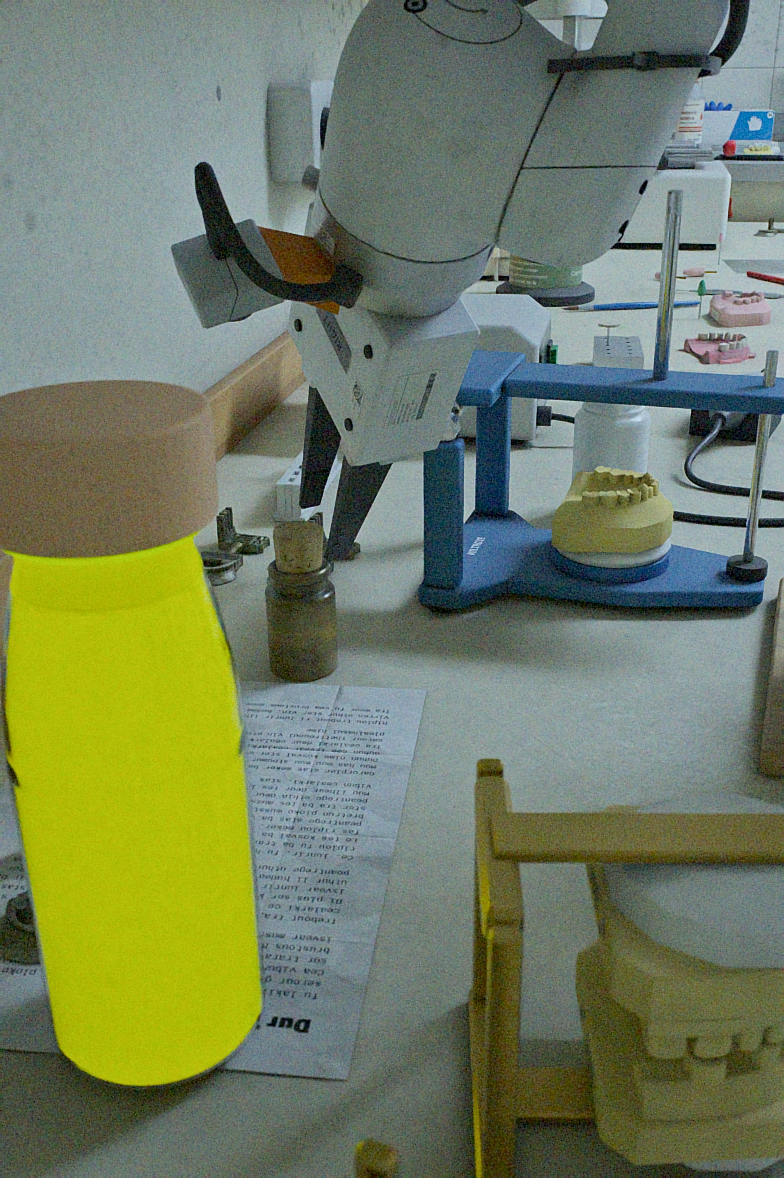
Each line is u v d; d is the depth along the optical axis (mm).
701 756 508
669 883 293
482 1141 322
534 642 609
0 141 588
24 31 602
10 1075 352
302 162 1006
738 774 495
